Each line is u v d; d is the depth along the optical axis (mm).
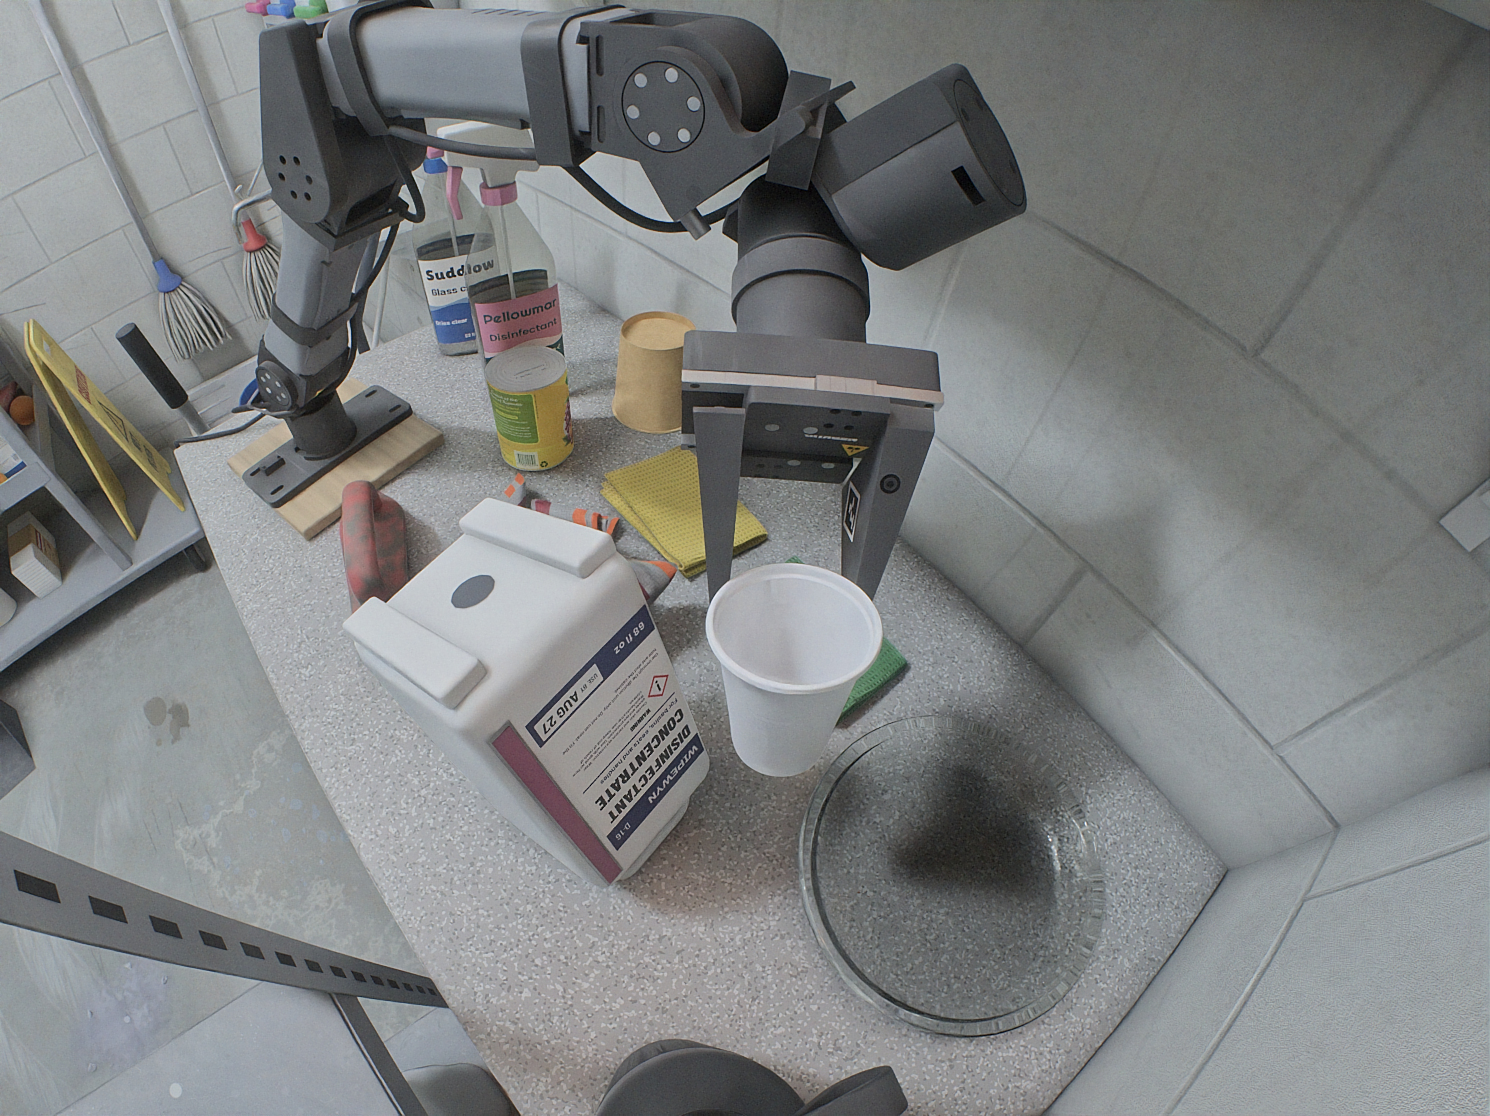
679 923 459
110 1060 1148
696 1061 224
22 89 873
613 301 777
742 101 202
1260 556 336
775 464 283
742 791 503
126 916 222
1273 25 168
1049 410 414
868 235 223
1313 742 356
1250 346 275
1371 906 270
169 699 1549
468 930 455
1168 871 467
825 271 235
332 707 533
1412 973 207
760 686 247
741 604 288
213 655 1608
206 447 689
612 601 308
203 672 1585
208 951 270
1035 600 524
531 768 312
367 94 258
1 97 856
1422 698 275
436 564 345
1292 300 242
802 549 609
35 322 1156
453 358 749
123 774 1452
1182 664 428
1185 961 414
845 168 206
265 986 388
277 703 1544
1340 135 177
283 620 574
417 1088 534
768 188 245
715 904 465
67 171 1068
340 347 525
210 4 976
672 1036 424
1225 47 190
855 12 322
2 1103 1075
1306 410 267
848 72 359
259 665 1594
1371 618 287
